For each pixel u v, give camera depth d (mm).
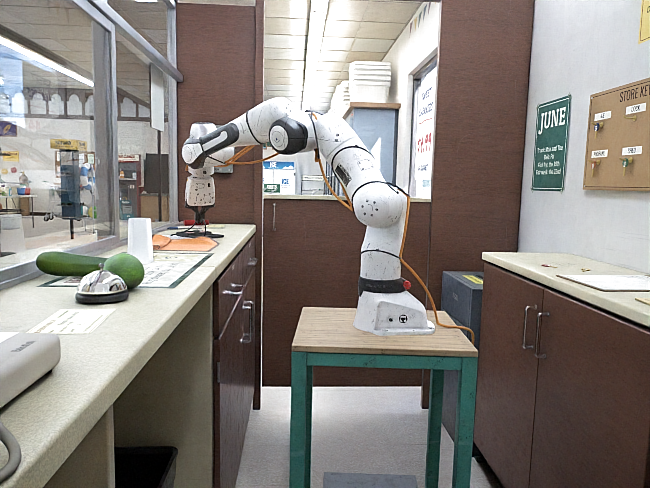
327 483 1580
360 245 2587
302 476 1293
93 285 863
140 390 1355
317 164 15665
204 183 1839
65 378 544
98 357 610
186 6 2414
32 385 524
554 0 2308
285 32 5828
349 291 2612
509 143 2565
